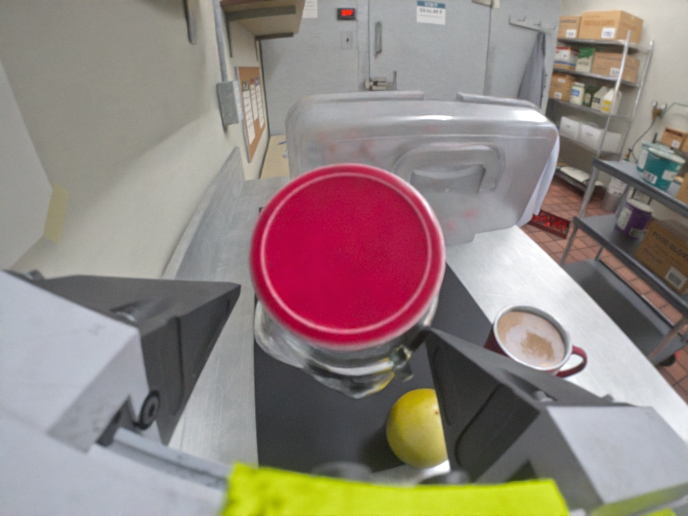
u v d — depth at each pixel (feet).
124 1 0.741
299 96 5.932
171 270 1.024
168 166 1.252
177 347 0.186
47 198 0.507
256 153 4.280
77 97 0.594
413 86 6.138
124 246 0.857
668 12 4.856
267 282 0.200
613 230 4.098
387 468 0.738
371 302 0.194
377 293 0.196
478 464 0.184
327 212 0.217
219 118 2.216
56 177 0.541
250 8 2.319
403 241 0.207
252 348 1.133
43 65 0.454
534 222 7.485
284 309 0.193
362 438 0.822
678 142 5.069
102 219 0.740
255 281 0.201
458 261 1.560
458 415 0.236
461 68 5.979
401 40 5.482
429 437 0.627
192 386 0.222
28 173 0.446
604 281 4.634
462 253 1.618
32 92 0.436
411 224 0.211
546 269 1.470
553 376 0.230
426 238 0.207
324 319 0.191
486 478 0.169
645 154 3.322
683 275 2.644
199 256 1.296
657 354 2.914
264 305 0.195
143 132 1.001
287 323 0.190
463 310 1.250
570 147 10.421
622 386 0.842
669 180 2.782
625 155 7.405
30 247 0.455
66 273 0.567
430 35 5.464
